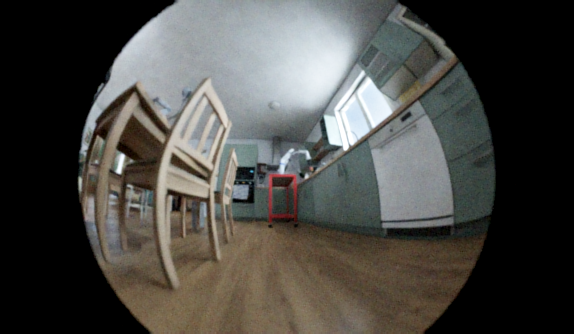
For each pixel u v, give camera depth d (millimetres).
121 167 2015
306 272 464
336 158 1454
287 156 2523
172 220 1474
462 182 177
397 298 136
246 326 135
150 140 537
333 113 2552
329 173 1648
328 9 544
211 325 103
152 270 195
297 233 1477
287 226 2178
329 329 121
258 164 4007
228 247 792
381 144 804
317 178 2022
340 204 1358
